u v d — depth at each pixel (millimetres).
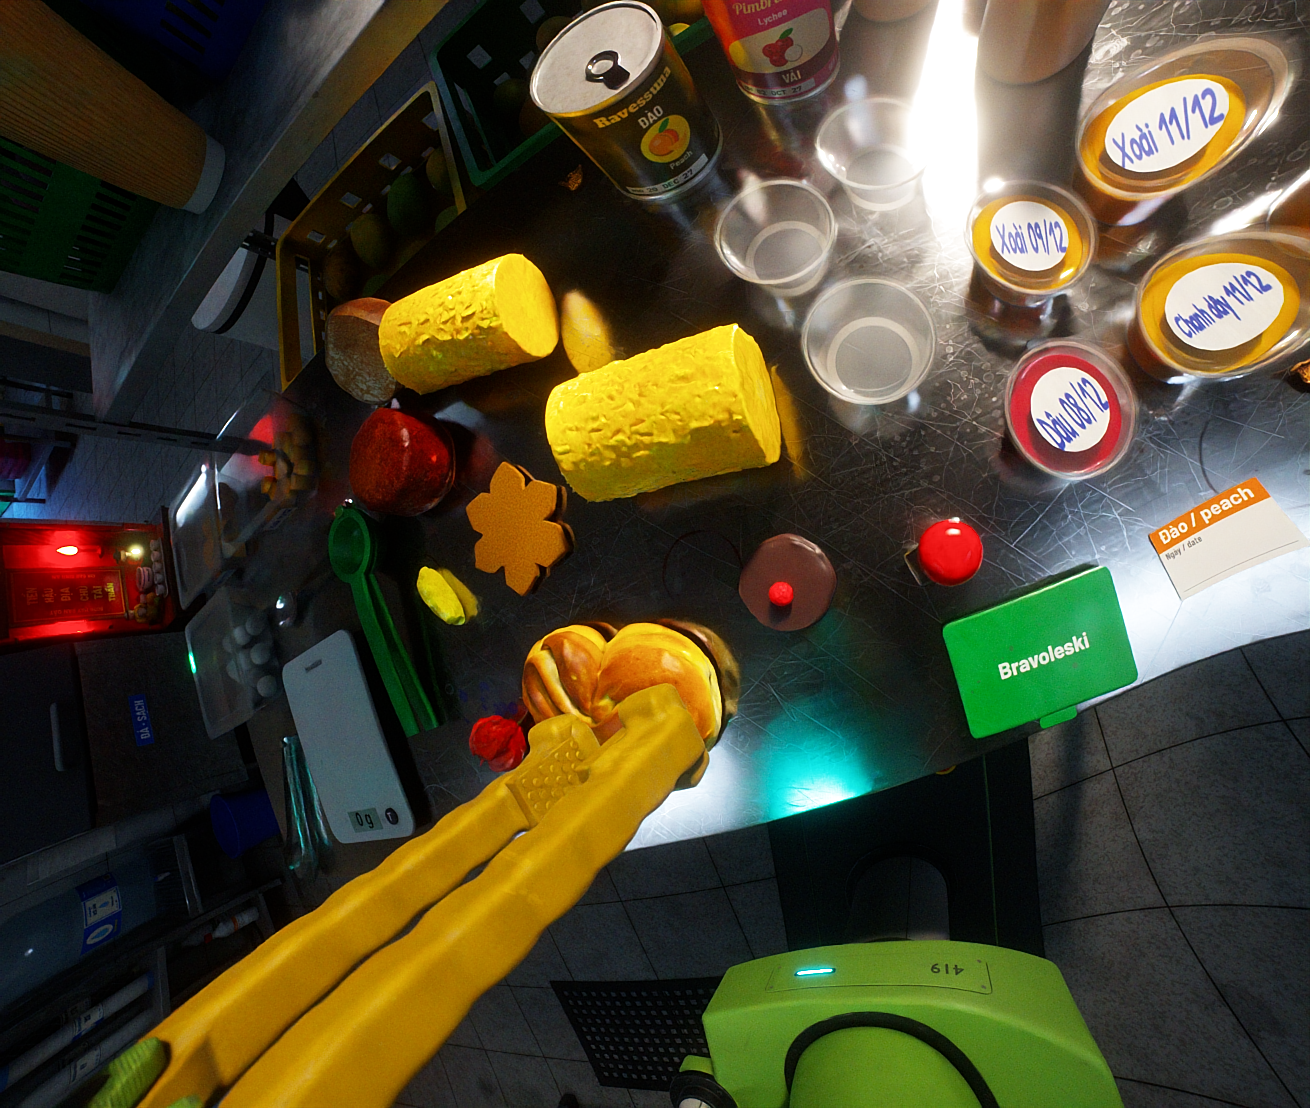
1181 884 790
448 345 388
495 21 632
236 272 936
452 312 374
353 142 1916
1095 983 838
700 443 305
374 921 106
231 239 405
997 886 808
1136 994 813
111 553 2236
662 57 277
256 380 2106
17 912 1638
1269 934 747
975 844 760
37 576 1949
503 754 414
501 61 696
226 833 1888
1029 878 785
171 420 2613
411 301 396
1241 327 211
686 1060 518
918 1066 367
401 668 479
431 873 124
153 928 1792
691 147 350
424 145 792
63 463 3831
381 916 108
